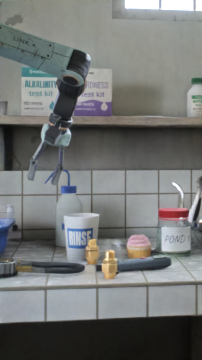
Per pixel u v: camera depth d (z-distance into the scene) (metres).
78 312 1.167
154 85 1.794
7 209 1.578
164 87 1.798
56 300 1.161
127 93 1.781
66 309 1.164
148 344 1.792
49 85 1.622
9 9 1.729
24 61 1.059
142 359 1.789
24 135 1.736
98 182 1.759
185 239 1.464
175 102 1.804
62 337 1.753
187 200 1.800
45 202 1.735
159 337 1.797
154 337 1.795
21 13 1.734
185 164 1.809
